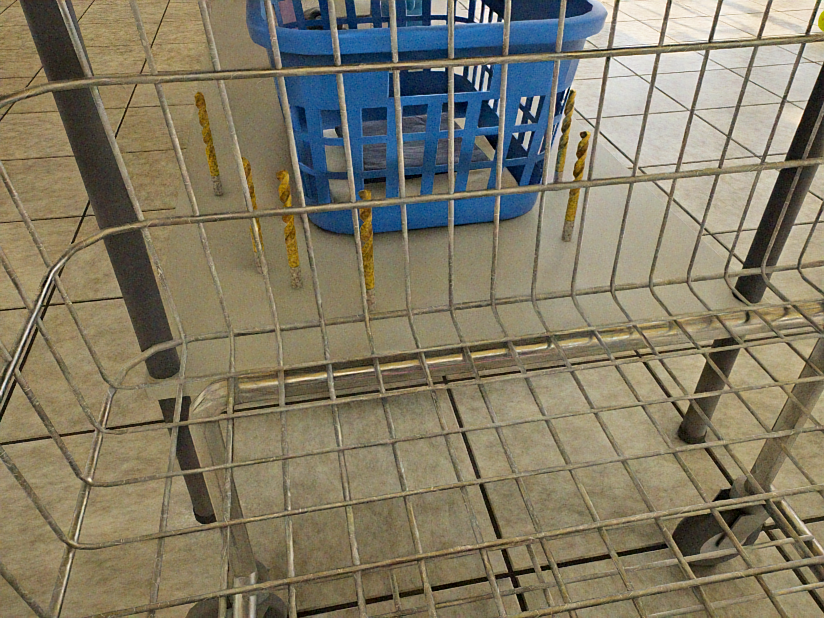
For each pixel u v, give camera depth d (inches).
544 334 19.10
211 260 17.67
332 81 27.84
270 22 14.85
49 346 14.29
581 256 32.65
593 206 36.80
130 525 31.28
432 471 33.85
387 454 34.72
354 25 47.01
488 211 34.33
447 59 16.07
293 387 18.12
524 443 35.38
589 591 28.74
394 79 16.09
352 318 19.53
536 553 30.17
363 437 35.66
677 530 28.44
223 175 39.67
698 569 29.63
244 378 17.99
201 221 16.97
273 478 33.46
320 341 27.32
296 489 32.92
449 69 16.23
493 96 29.76
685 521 28.16
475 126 30.65
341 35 26.11
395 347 27.03
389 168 31.31
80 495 14.44
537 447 35.17
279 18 44.71
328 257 32.47
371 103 28.82
